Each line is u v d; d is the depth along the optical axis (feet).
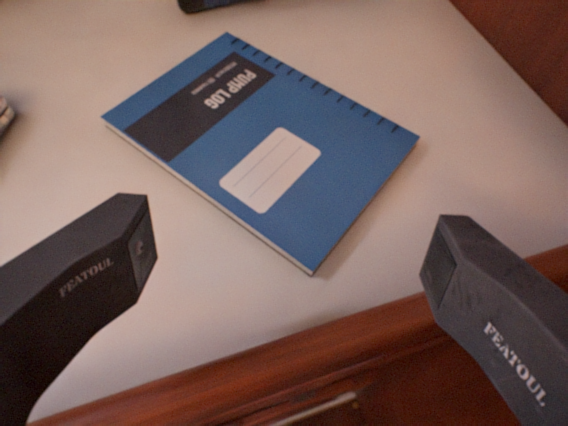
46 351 0.281
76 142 0.712
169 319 0.547
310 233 0.595
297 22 0.933
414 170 0.705
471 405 1.419
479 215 0.658
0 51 0.837
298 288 0.578
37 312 0.265
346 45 0.892
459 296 0.335
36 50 0.843
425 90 0.820
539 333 0.270
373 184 0.648
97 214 0.339
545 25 0.773
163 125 0.702
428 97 0.809
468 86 0.831
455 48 0.900
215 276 0.584
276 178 0.648
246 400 0.457
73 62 0.827
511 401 0.300
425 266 0.401
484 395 1.320
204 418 0.472
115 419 0.382
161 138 0.685
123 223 0.331
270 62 0.808
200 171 0.650
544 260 0.491
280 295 0.571
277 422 2.731
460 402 1.493
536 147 0.745
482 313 0.319
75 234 0.314
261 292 0.573
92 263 0.303
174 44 0.872
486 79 0.845
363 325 0.438
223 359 0.421
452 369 1.486
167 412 0.390
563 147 0.747
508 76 0.853
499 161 0.723
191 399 0.395
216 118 0.716
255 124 0.711
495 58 0.885
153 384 0.404
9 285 0.265
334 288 0.580
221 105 0.734
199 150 0.674
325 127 0.714
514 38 0.848
